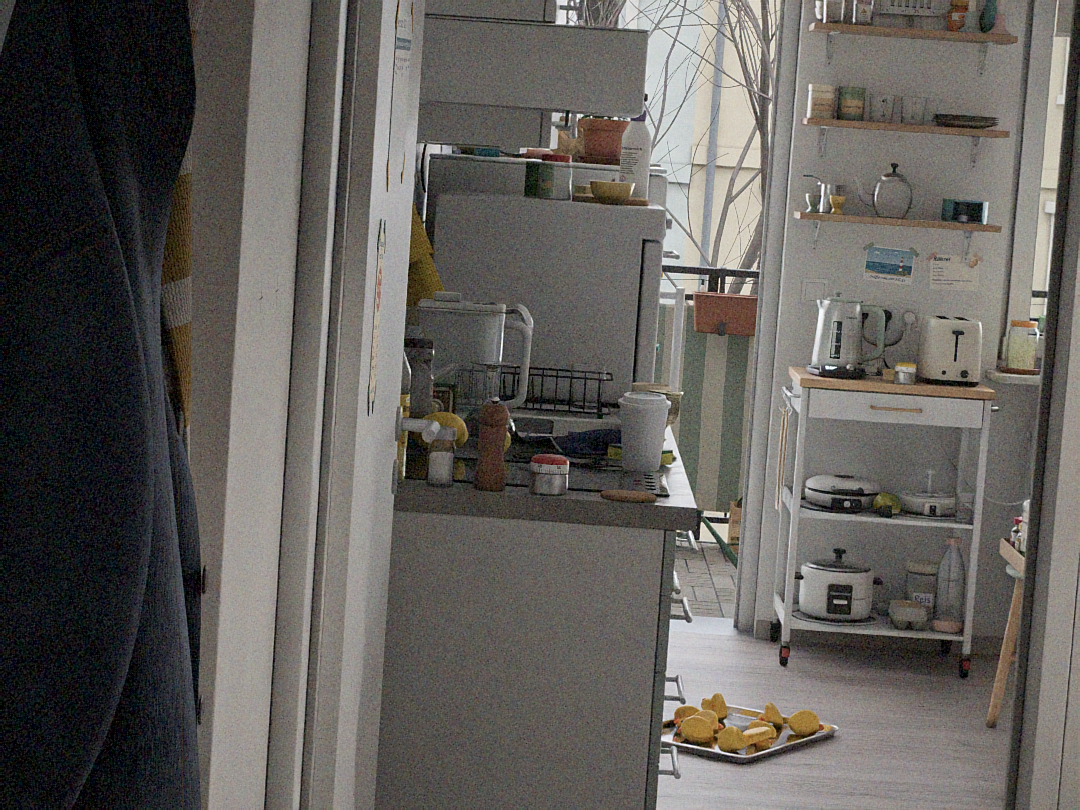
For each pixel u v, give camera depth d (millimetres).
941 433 8239
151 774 1516
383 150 3279
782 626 8293
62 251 1482
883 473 8254
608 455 4872
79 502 1476
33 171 1485
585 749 4335
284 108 2733
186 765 1534
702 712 6871
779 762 6618
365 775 3770
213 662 2490
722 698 7035
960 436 8195
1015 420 8232
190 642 1613
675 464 4870
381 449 3629
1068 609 2986
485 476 4319
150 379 1530
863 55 8130
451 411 4993
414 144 3894
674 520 4296
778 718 6992
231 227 2450
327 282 2999
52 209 1483
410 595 4314
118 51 1518
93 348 1481
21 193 1486
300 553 2993
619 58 4226
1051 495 3001
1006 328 8305
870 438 8244
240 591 2638
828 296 8203
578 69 4229
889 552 8278
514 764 4339
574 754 4336
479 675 4325
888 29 7924
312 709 3094
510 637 4319
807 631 8293
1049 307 3037
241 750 2745
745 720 7080
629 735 4331
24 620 1474
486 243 5800
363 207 3134
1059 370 3005
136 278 1522
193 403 2467
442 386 5051
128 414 1487
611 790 4341
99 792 1507
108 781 1508
